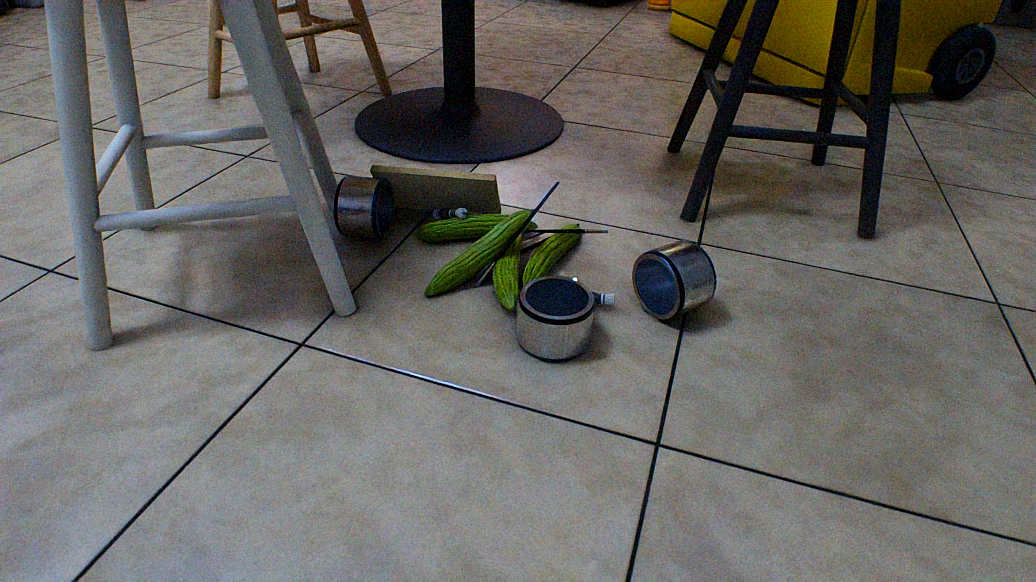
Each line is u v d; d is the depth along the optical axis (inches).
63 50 24.03
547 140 52.14
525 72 69.31
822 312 33.98
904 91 64.26
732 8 42.71
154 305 32.72
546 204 43.40
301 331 31.35
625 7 101.92
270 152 49.47
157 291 33.75
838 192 46.58
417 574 20.99
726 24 43.55
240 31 25.56
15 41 77.37
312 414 26.80
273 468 24.39
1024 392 29.07
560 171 47.95
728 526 22.85
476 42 79.73
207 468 24.25
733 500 23.80
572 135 54.14
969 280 37.11
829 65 44.85
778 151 52.80
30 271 34.98
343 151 49.96
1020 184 49.28
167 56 71.83
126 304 32.71
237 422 26.27
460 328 31.95
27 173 45.50
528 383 28.81
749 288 35.69
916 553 21.99
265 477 24.02
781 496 23.99
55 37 23.81
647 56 76.71
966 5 61.87
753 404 28.07
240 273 35.41
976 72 65.52
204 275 35.14
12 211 40.69
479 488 23.97
